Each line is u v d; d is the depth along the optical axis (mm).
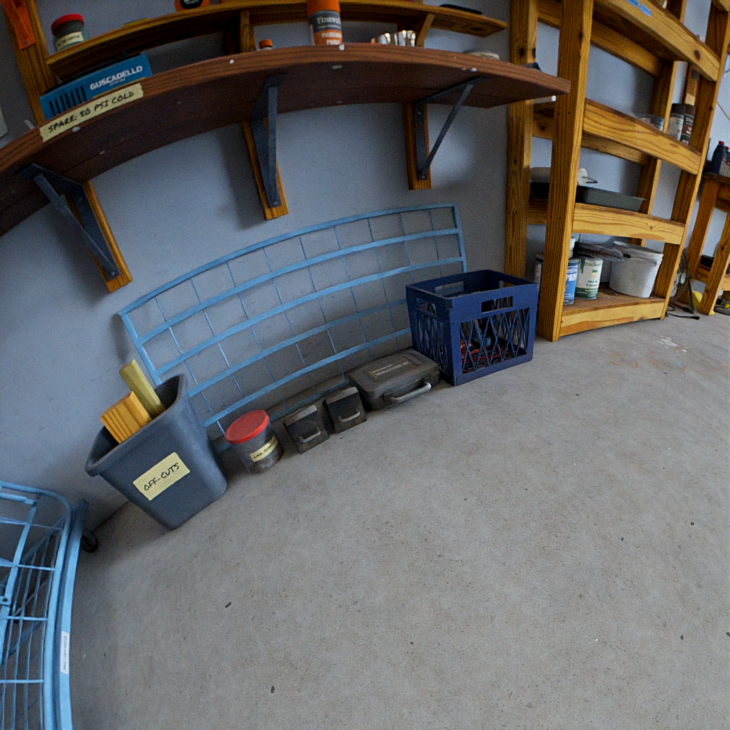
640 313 1327
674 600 611
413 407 918
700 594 617
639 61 413
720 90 555
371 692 519
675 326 1421
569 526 698
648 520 711
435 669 543
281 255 632
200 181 340
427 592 616
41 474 468
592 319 1195
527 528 694
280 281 689
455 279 913
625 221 862
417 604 604
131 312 453
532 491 747
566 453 816
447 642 568
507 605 605
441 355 1042
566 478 770
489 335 1162
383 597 609
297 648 551
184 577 619
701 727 484
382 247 791
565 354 1118
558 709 511
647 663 548
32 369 314
